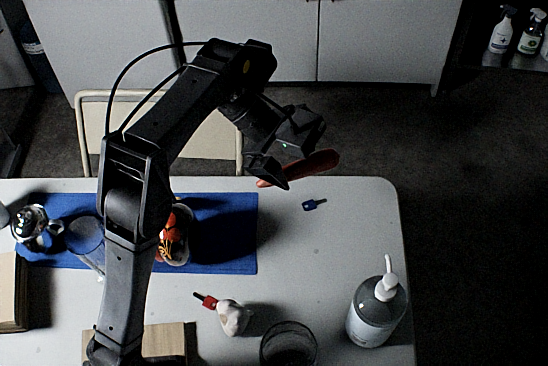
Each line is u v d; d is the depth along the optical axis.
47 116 2.159
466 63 1.977
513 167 1.908
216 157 1.202
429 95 2.142
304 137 0.696
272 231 0.942
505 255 1.688
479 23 2.145
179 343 0.809
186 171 1.944
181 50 1.987
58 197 1.001
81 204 0.989
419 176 1.895
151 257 0.620
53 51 1.802
